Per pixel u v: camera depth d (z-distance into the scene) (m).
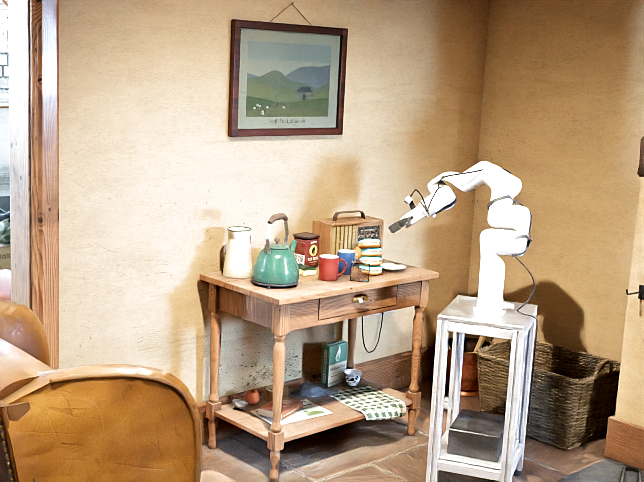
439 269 5.014
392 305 4.067
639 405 4.052
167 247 3.832
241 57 3.907
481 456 3.703
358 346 4.689
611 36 4.459
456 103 4.887
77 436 1.722
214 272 3.965
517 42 4.836
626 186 4.470
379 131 4.541
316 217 4.357
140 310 3.794
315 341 4.483
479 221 5.108
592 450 4.245
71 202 3.512
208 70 3.825
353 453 4.080
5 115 8.756
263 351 4.272
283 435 3.742
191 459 1.866
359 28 4.344
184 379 3.998
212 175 3.923
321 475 3.849
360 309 3.923
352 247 4.264
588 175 4.610
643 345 4.014
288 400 4.071
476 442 3.701
